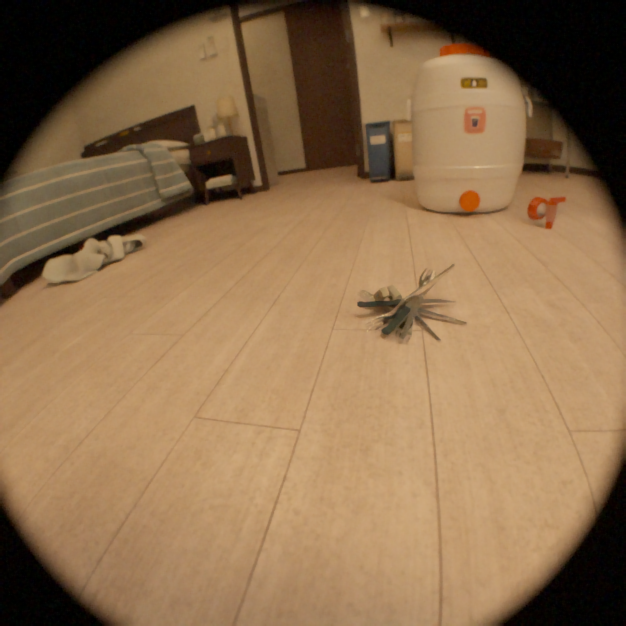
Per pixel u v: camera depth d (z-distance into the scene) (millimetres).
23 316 872
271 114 3697
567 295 500
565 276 561
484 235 827
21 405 463
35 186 1166
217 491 295
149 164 1844
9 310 971
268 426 359
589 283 525
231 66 2065
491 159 887
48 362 578
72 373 526
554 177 1686
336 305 592
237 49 1976
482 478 263
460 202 985
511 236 796
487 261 669
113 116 2477
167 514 279
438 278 501
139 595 216
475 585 193
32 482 323
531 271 598
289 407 379
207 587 221
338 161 3801
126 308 754
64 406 446
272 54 3270
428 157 993
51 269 1109
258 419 370
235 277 816
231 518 269
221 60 2050
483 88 778
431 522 240
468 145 882
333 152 3753
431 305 538
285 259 882
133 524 273
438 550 221
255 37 3178
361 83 1952
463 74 781
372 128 1863
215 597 214
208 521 269
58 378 519
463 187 970
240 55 1999
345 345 474
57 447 371
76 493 307
